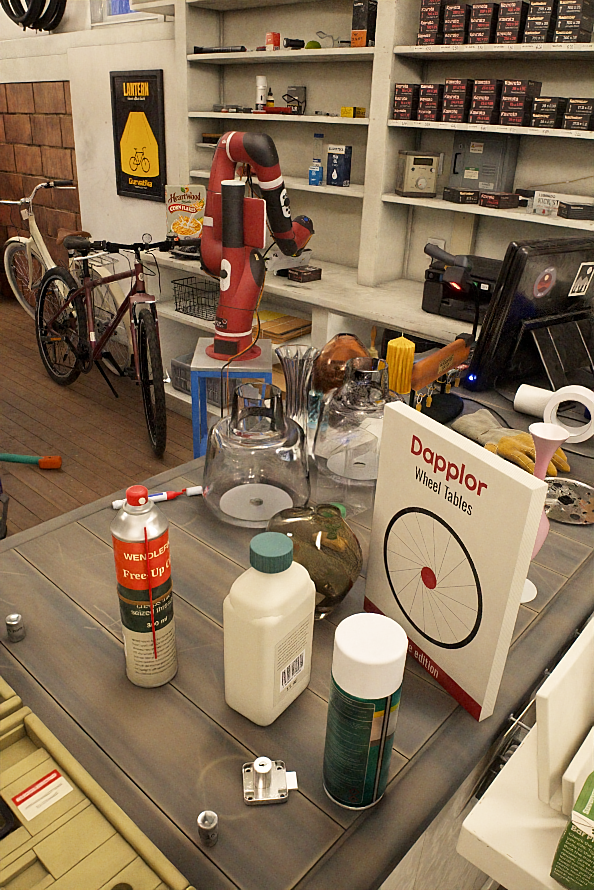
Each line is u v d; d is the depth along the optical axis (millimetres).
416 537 728
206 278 3024
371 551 812
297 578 647
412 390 1361
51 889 496
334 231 3144
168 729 675
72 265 3912
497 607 638
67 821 549
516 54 2193
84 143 4138
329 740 585
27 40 4248
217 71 3287
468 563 662
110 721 680
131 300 2990
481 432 1315
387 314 2397
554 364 1502
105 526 1002
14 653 759
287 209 2460
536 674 773
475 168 2504
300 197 3217
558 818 368
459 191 2416
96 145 4060
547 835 358
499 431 1300
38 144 4511
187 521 1024
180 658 766
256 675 646
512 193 2522
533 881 339
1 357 4201
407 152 2472
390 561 781
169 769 633
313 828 585
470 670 692
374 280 2759
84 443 3169
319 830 583
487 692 680
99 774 624
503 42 2134
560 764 380
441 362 1373
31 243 4273
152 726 677
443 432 669
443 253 2006
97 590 867
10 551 934
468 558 661
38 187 4216
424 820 607
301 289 2687
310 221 2647
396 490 743
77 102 4059
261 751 656
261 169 2330
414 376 1311
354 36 2484
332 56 2635
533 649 800
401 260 2915
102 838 537
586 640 394
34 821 546
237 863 553
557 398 1312
